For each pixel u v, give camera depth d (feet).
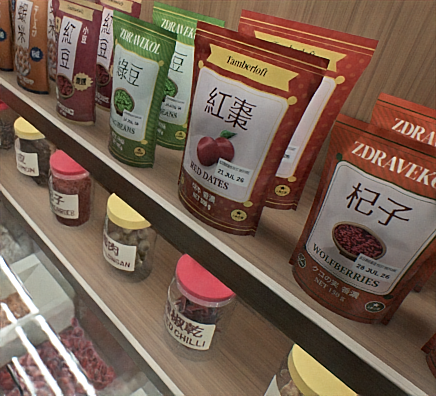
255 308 1.439
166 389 2.227
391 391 1.110
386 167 1.109
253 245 1.567
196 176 1.627
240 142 1.430
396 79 1.535
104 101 2.457
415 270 1.145
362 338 1.248
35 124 2.491
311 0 1.690
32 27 2.478
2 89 2.751
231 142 1.453
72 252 3.056
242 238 1.598
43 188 3.690
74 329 3.855
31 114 2.490
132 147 1.951
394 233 1.120
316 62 1.190
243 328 2.524
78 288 2.824
